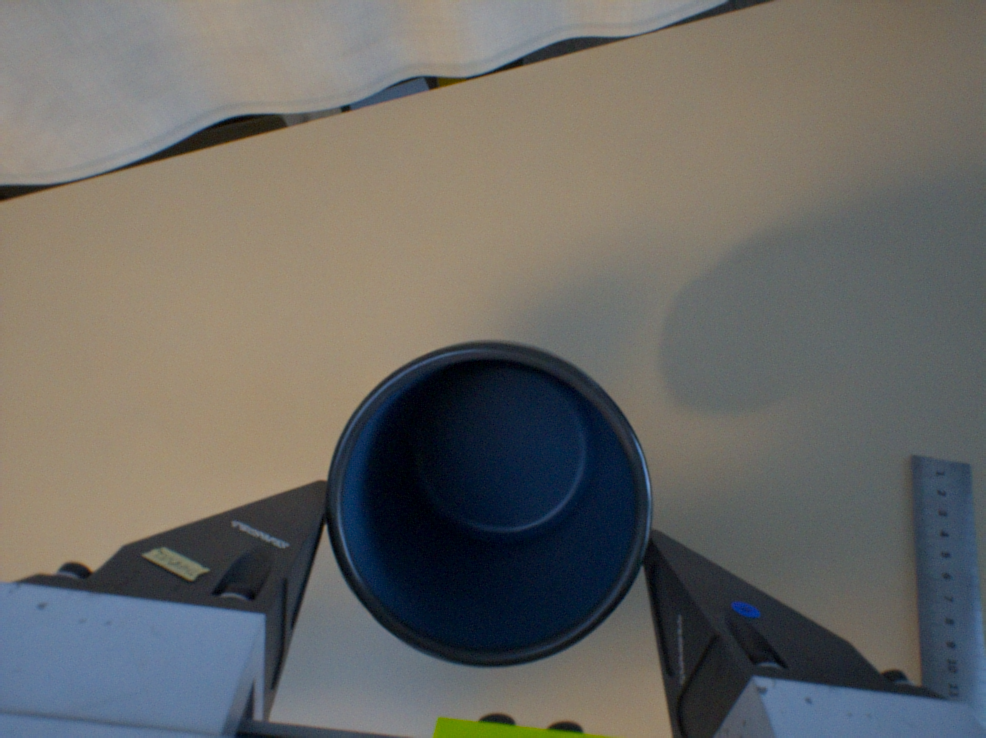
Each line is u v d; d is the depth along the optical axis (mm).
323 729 108
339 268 406
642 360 362
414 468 242
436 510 242
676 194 407
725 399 348
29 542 348
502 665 154
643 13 455
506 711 295
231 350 387
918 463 324
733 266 382
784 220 392
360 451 166
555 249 398
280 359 382
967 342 350
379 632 314
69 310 410
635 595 311
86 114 418
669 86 446
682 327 368
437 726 85
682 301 375
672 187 410
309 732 107
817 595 304
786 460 332
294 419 365
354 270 404
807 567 310
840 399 343
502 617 174
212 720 91
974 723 116
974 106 416
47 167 443
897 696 117
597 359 365
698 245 390
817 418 340
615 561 160
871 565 308
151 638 99
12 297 418
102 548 343
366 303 393
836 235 385
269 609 110
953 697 282
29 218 445
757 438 338
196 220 432
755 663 123
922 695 122
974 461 324
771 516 321
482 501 243
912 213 387
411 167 435
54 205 448
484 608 180
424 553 202
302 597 147
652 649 301
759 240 388
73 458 366
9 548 347
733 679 121
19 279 423
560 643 153
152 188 447
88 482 360
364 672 307
